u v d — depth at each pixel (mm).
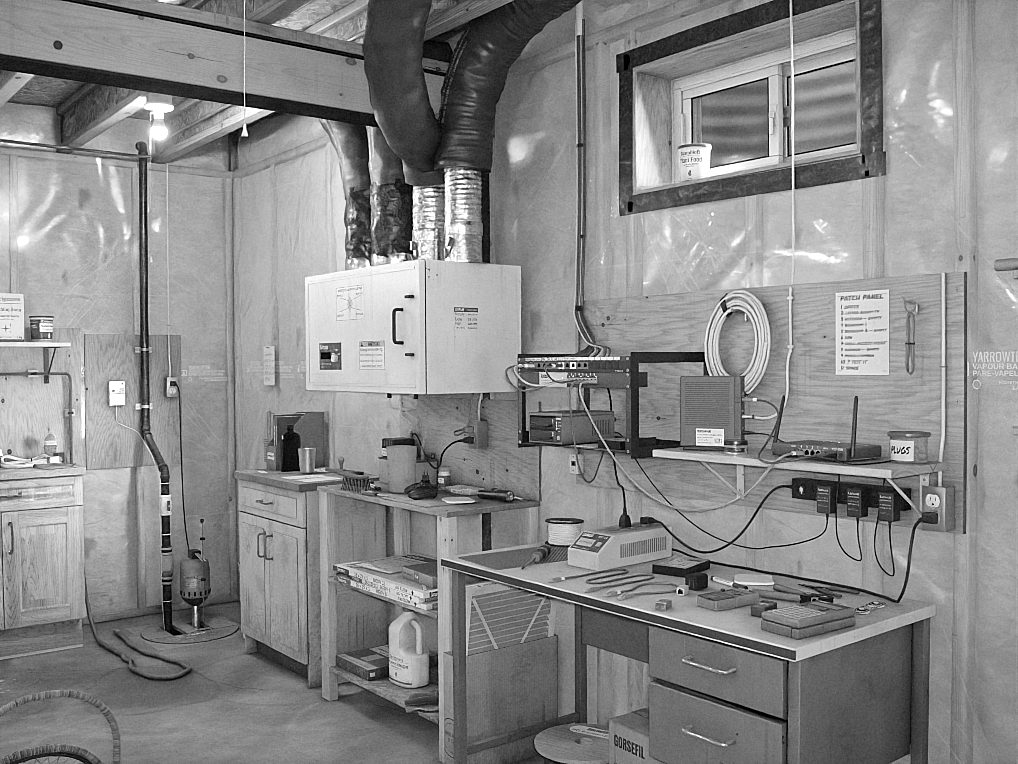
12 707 2604
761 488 2736
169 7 2940
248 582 4474
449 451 3912
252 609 4447
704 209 2899
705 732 2178
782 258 2693
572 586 2556
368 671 3732
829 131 3318
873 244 2475
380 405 4378
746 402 2771
